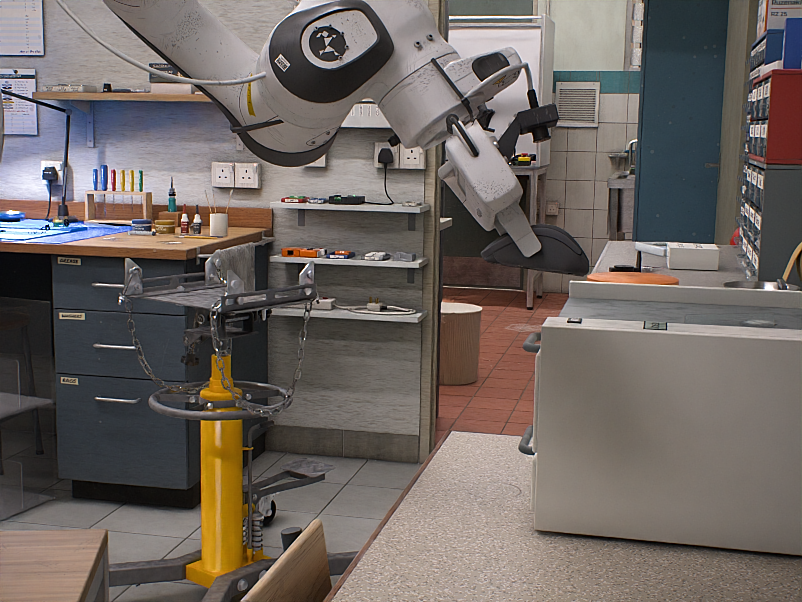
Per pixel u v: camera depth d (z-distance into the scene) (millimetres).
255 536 2850
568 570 1083
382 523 1202
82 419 3473
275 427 4115
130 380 3418
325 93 992
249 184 3975
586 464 1156
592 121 8000
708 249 2157
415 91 1029
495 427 4518
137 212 4098
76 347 3442
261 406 2679
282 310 3885
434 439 4044
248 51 1109
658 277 1636
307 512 3496
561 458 1161
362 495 3662
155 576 2799
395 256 3795
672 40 4755
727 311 1387
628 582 1058
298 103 1000
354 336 4004
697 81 4756
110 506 3521
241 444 2776
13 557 1215
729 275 2097
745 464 1120
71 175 4157
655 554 1128
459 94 1018
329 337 4026
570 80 8004
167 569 2804
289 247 3962
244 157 4000
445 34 6445
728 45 4528
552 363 1149
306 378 4067
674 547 1148
